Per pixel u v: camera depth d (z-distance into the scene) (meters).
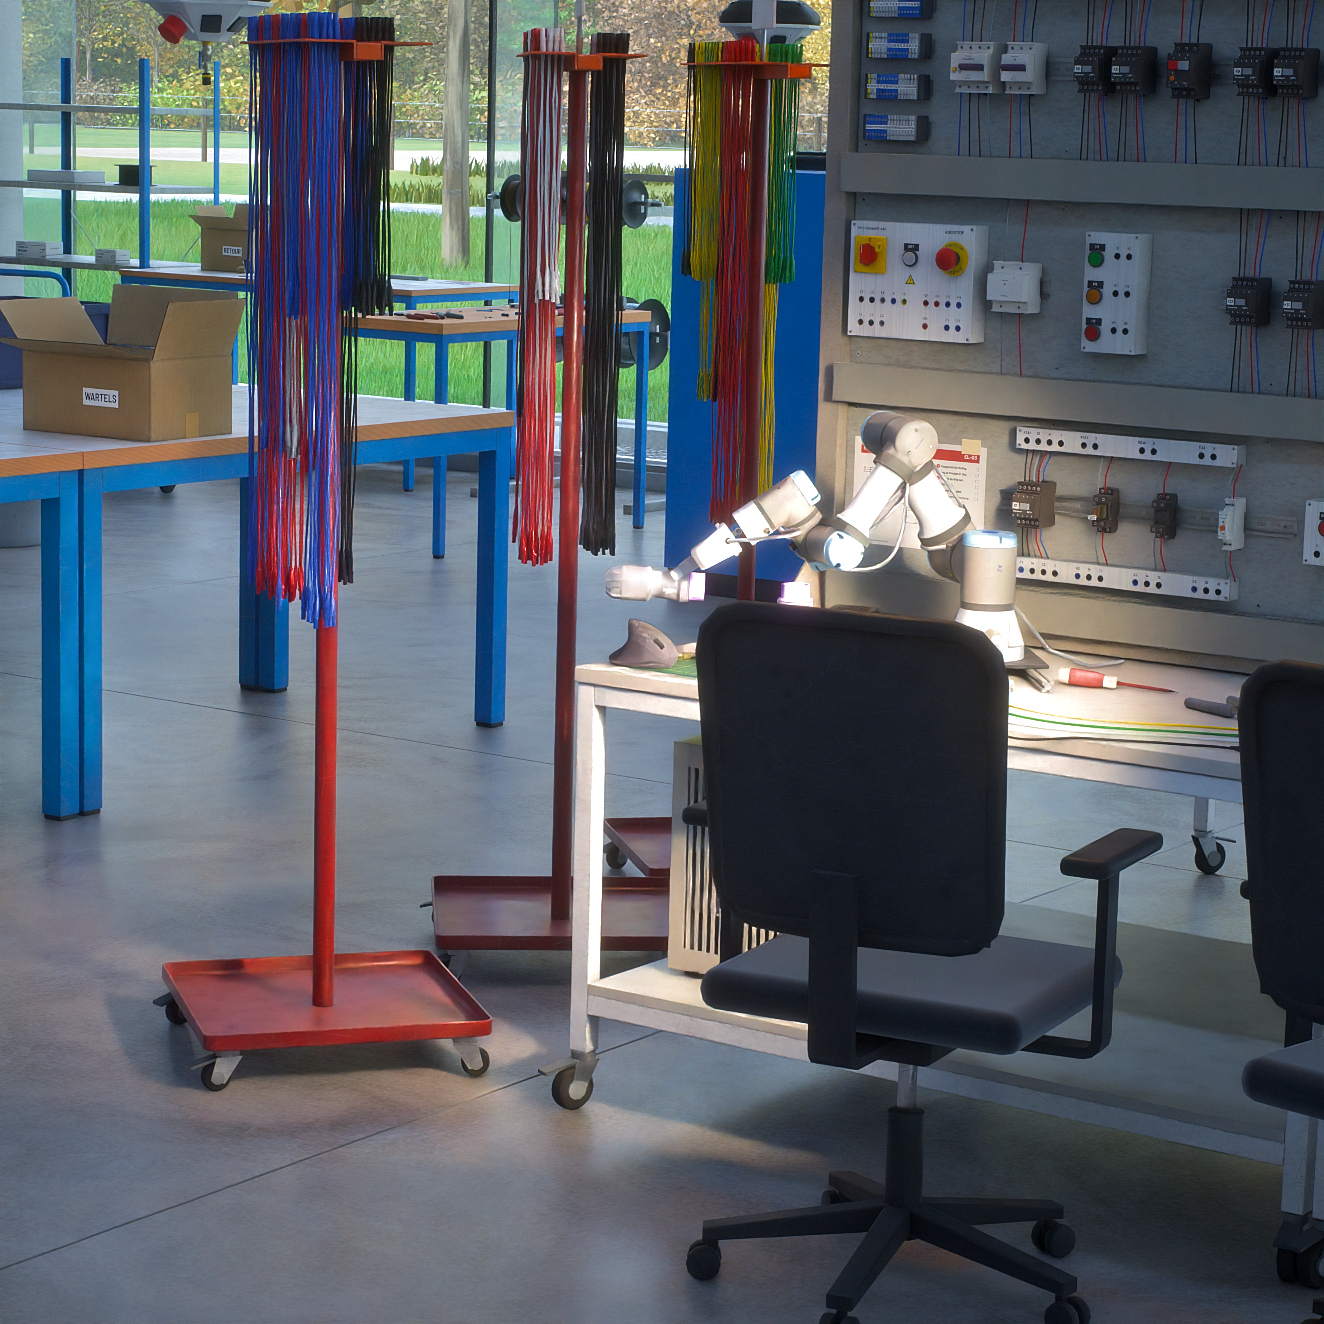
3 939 6.665
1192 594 5.641
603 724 5.544
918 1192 4.800
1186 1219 5.164
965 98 5.818
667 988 5.576
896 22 5.879
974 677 4.381
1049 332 5.778
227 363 8.089
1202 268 5.599
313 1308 4.686
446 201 31.437
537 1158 5.374
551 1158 5.376
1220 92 5.542
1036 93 5.697
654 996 5.524
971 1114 5.672
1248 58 5.438
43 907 6.933
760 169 6.999
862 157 5.887
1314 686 4.119
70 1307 4.667
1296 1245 4.834
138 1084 5.718
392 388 20.243
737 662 4.539
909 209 5.909
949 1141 5.520
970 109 5.815
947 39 5.824
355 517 13.474
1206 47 5.518
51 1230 4.979
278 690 9.487
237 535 12.829
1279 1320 4.743
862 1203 4.827
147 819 7.794
